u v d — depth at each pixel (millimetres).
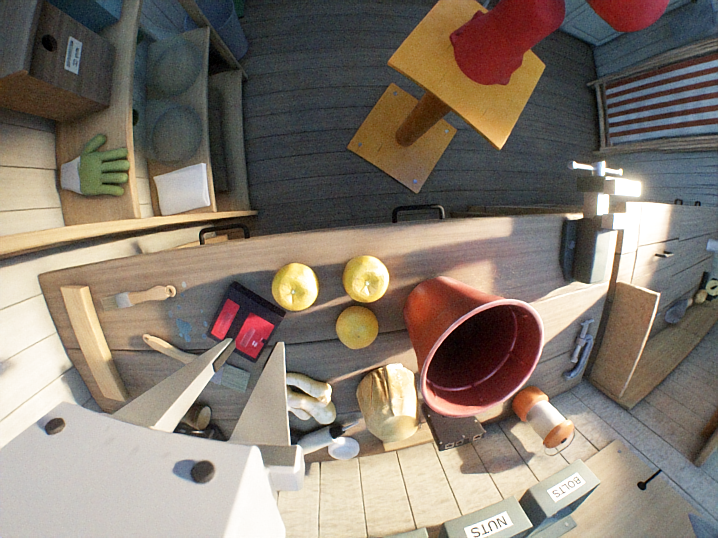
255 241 308
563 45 1103
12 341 160
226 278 312
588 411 450
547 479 244
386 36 971
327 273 336
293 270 284
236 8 789
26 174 199
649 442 295
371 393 346
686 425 276
